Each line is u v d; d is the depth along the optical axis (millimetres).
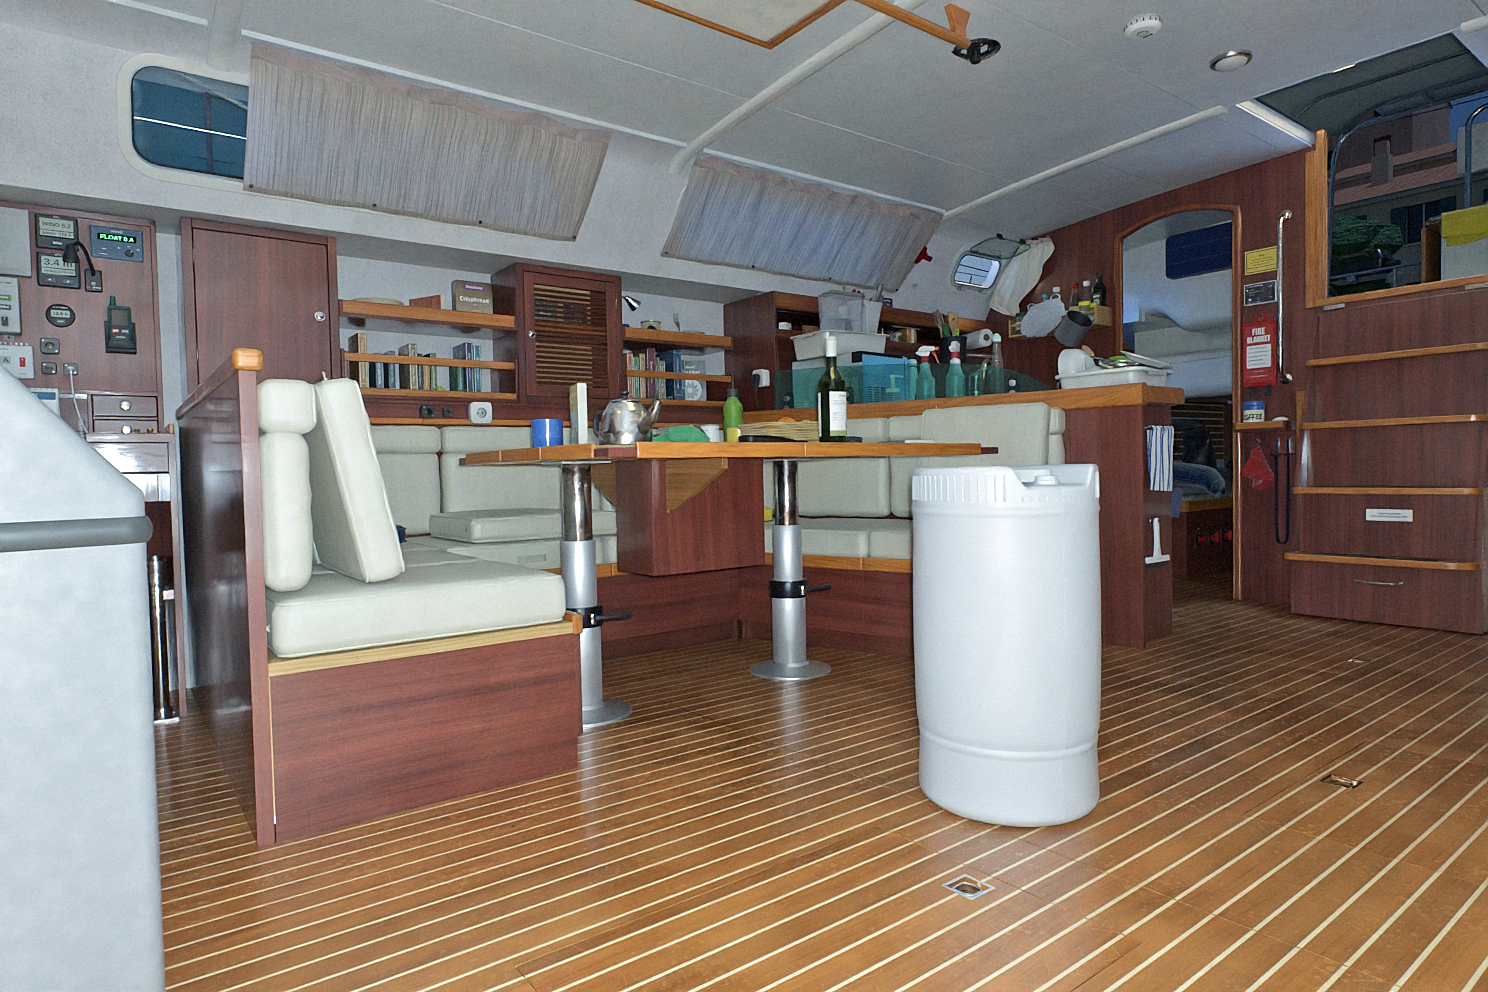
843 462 3605
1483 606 3100
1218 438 7192
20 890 855
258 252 2841
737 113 3082
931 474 1598
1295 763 1835
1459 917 1211
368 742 1639
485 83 2789
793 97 3017
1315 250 3692
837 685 2576
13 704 850
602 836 1542
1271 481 3870
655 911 1275
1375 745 1938
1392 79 5536
